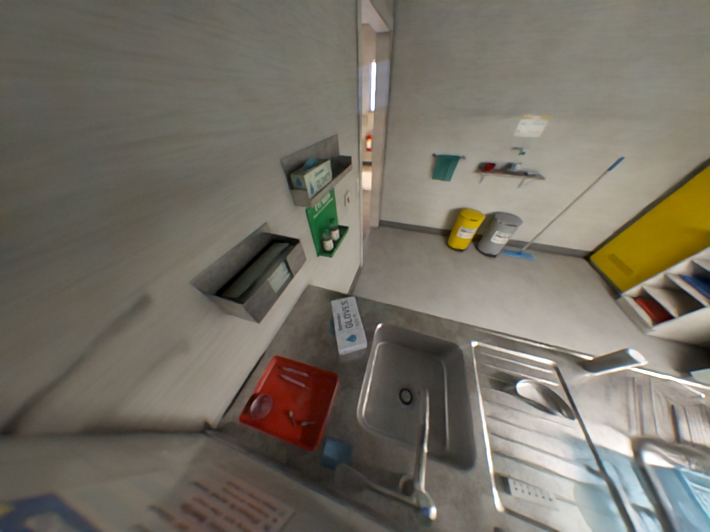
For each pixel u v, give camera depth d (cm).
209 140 37.8
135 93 27.1
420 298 192.8
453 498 44.8
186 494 24.3
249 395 60.2
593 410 57.1
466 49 149.6
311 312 82.9
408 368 82.4
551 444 52.1
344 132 101.4
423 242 264.9
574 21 127.7
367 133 488.1
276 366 66.3
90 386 28.5
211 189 40.0
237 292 45.0
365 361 67.7
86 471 21.9
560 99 153.7
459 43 148.5
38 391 24.1
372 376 80.1
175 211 34.6
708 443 51.7
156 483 24.1
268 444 51.8
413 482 40.7
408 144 208.1
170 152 32.2
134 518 18.3
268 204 57.1
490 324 171.0
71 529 15.2
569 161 179.0
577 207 203.5
